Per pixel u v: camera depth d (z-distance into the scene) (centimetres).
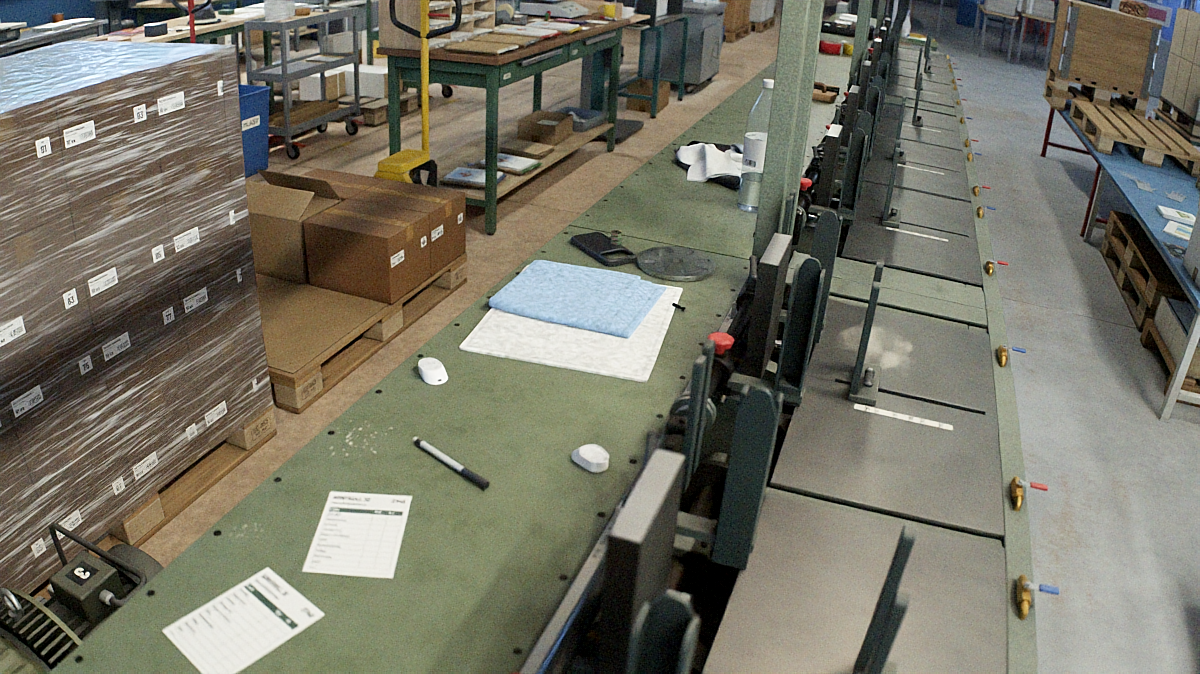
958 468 116.7
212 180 215.5
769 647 86.4
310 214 328.5
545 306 151.8
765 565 98.0
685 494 138.5
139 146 188.0
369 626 85.8
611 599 74.6
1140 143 471.2
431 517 102.5
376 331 319.7
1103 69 577.5
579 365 136.9
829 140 202.7
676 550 119.5
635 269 173.3
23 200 158.6
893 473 115.3
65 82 172.8
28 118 154.6
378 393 126.6
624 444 118.9
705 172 229.5
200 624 82.8
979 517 106.7
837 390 135.0
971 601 92.5
